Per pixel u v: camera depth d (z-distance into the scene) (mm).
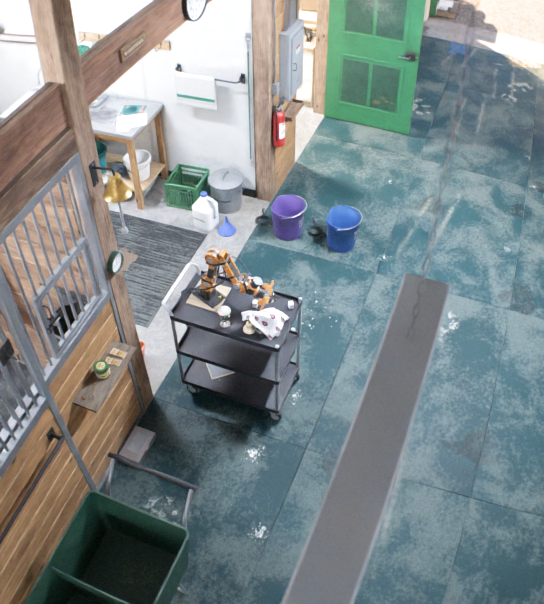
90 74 3042
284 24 5272
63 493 3694
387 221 6201
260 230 6101
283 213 6092
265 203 6367
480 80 8187
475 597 3775
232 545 4057
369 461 1069
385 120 7172
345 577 931
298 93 7471
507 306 5473
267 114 5667
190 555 4001
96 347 3840
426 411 4765
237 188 6074
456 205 6381
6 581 3217
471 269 5774
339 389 4905
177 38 5431
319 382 4949
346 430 4662
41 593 3101
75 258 3404
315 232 6086
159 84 5857
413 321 1207
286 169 6600
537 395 4842
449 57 8615
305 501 4280
